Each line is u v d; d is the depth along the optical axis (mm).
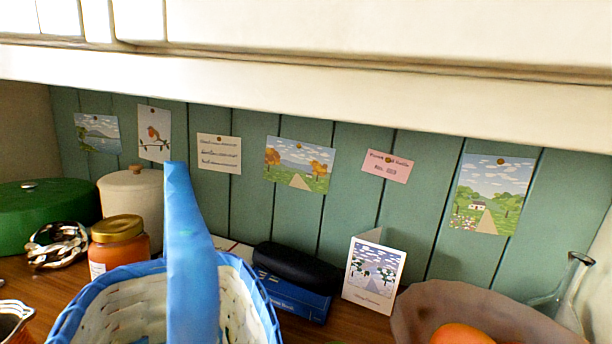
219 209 490
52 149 570
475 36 111
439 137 350
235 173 458
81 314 193
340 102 153
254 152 438
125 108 495
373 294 356
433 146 355
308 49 133
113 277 234
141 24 156
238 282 277
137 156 517
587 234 328
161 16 151
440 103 138
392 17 118
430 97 139
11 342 201
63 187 470
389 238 406
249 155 442
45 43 209
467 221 365
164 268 262
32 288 333
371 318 346
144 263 251
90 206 477
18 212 375
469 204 359
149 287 258
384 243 411
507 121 131
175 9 148
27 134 524
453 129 139
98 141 536
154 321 262
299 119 400
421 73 139
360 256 351
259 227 474
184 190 176
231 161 454
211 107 440
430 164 362
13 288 329
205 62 172
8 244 380
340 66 150
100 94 504
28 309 220
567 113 124
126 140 515
